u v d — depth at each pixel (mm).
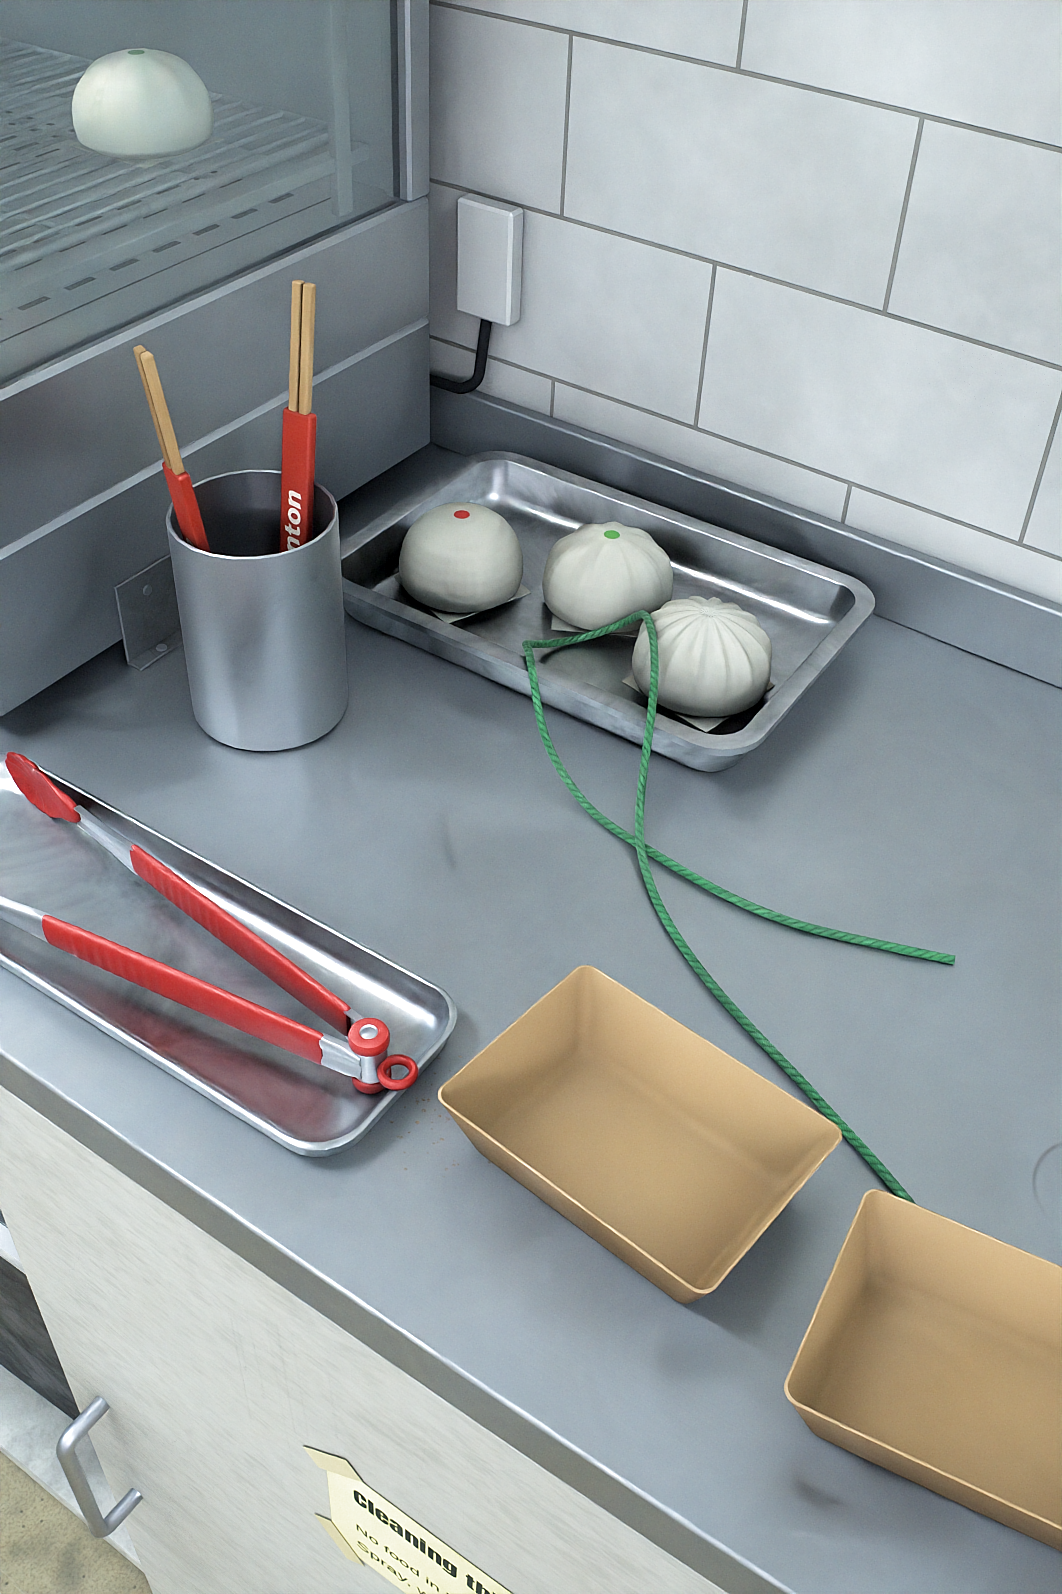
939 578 811
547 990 632
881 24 676
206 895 660
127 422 716
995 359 735
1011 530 781
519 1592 603
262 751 740
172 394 734
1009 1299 514
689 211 787
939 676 809
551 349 890
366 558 835
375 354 859
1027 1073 609
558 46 776
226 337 749
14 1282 1029
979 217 700
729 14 714
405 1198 554
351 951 628
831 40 693
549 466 902
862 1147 574
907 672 811
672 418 868
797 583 834
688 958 644
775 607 844
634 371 865
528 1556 572
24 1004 614
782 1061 603
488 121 827
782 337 797
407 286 858
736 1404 498
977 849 708
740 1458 484
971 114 675
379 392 878
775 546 863
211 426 768
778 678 797
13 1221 731
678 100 755
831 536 837
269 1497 742
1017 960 655
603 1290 529
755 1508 472
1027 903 682
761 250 775
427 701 775
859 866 696
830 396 800
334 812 709
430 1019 611
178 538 671
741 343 813
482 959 644
